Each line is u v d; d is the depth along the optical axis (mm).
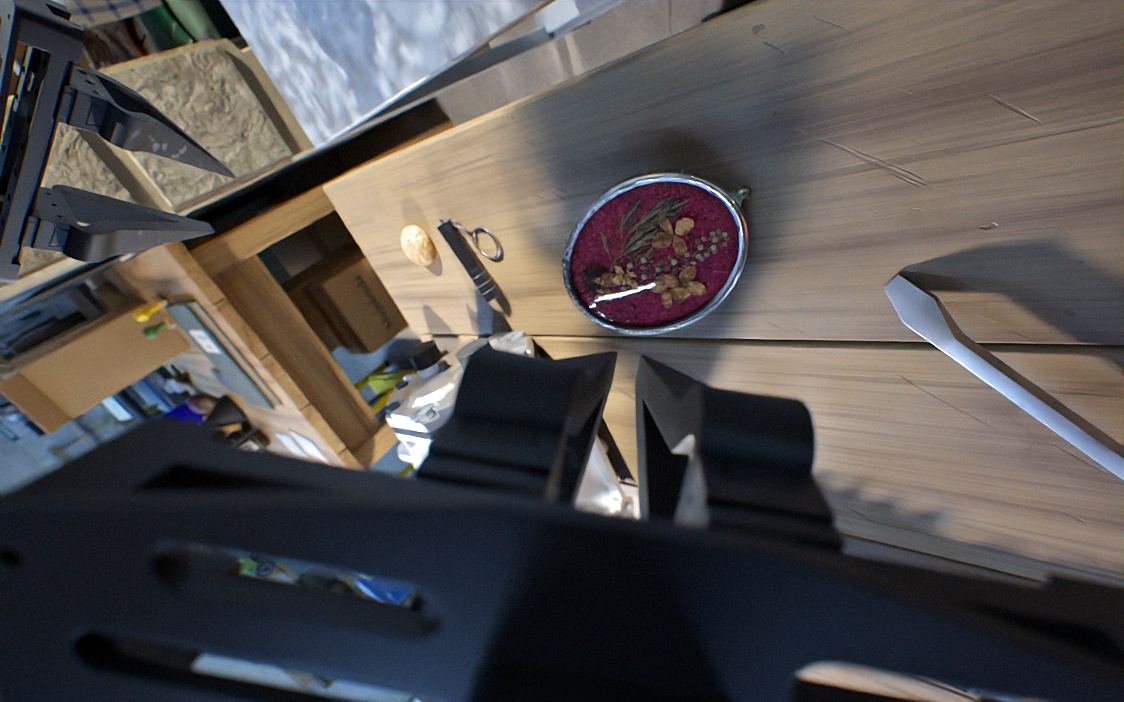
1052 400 263
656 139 315
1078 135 211
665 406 122
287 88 720
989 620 54
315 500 56
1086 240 229
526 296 479
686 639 56
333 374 1351
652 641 57
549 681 58
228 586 63
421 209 488
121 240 331
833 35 235
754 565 52
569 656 58
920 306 277
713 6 990
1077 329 251
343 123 697
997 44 208
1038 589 73
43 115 273
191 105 887
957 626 52
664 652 57
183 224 363
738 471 88
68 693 68
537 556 54
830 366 342
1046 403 261
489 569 55
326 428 1290
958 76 220
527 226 423
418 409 445
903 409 331
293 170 2240
